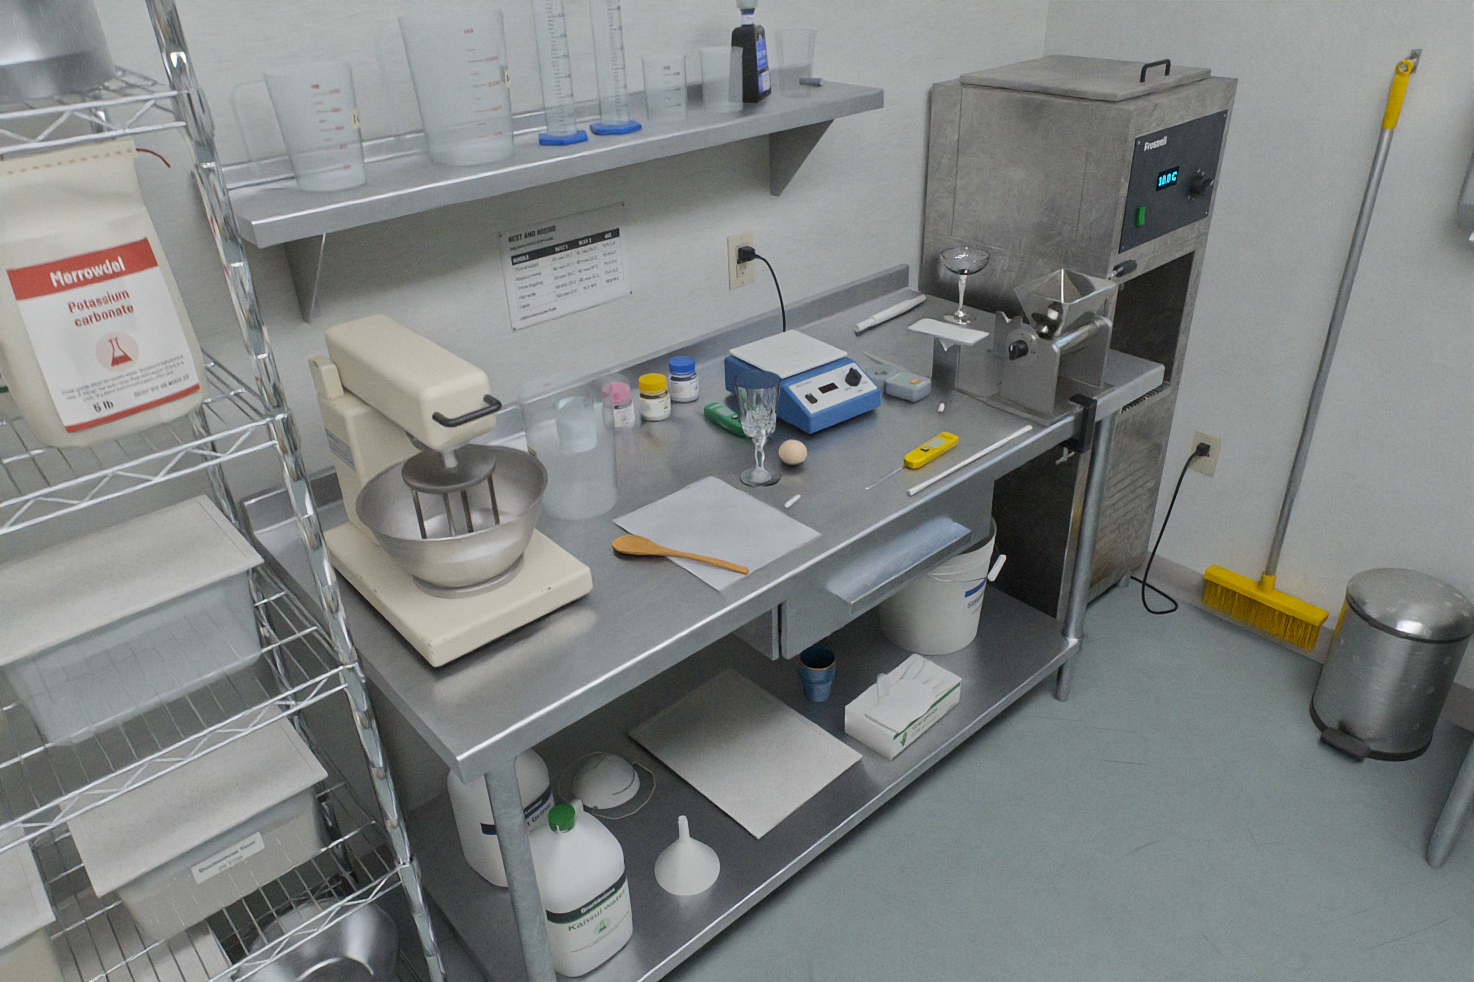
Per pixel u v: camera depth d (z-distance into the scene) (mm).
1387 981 1884
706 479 1767
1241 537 2696
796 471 1785
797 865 1929
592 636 1409
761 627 1612
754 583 1503
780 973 1942
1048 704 2544
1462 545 2297
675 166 1999
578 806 1747
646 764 2144
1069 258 2262
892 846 2187
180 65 960
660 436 1917
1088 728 2468
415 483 1345
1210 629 2772
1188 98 2169
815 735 2187
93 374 1059
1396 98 2043
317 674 1872
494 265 1816
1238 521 2686
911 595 2335
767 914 2054
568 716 1315
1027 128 2226
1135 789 2299
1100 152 2120
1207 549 2784
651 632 1412
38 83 953
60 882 1690
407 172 1520
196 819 1380
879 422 1935
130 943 1507
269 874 1473
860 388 1941
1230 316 2510
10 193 992
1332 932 1974
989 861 2145
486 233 1784
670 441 1899
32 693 1557
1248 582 2679
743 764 2122
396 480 1470
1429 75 2037
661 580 1518
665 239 2045
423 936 1576
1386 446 2344
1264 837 2173
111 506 1537
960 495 1759
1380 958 1924
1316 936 1968
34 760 1593
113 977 1460
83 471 1495
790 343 2035
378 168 1550
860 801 2037
